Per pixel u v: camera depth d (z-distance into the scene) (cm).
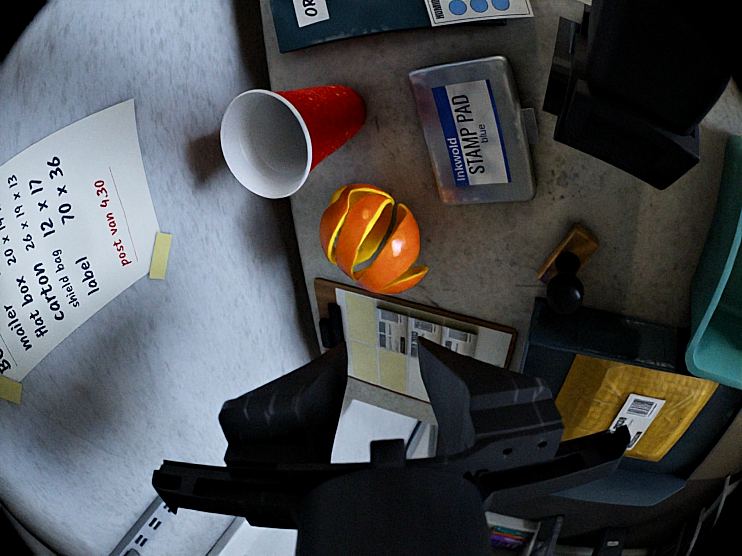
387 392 53.0
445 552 7.2
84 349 25.4
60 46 15.6
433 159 29.8
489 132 26.3
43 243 20.3
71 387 24.2
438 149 29.1
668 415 30.2
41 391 21.2
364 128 32.9
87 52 18.5
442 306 40.2
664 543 157.0
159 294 32.3
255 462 11.8
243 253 41.7
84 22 16.5
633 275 28.0
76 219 22.8
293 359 55.0
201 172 33.7
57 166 20.0
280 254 47.7
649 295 28.0
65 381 23.6
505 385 11.7
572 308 25.3
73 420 24.3
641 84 8.9
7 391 17.6
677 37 5.2
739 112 13.1
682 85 7.2
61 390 23.2
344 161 35.8
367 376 52.3
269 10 29.0
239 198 39.3
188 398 37.6
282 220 46.6
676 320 27.4
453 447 14.1
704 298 19.8
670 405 29.5
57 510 20.7
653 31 5.9
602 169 25.0
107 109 22.5
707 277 20.0
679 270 25.1
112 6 18.1
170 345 34.4
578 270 29.0
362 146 34.0
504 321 37.5
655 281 27.0
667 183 13.0
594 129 13.4
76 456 24.3
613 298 30.2
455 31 24.3
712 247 19.7
